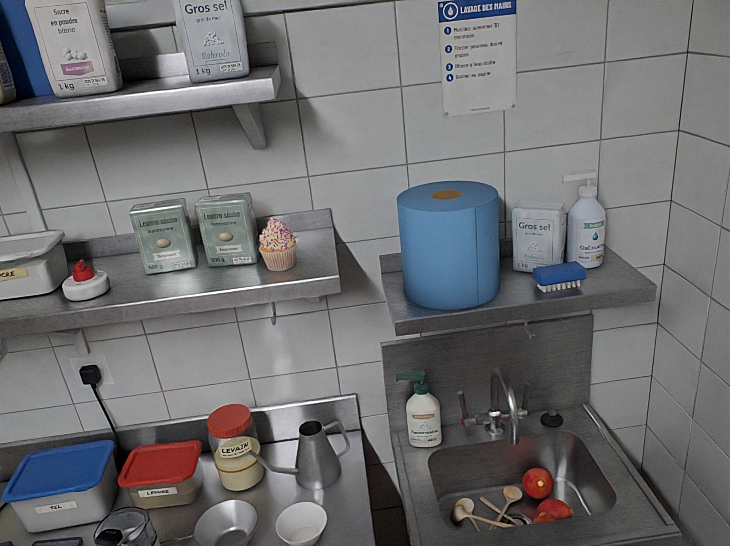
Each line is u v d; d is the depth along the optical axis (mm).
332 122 1173
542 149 1236
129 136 1147
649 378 1502
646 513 1166
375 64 1137
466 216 1046
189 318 1315
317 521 1184
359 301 1337
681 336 1340
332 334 1366
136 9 1045
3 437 1392
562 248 1196
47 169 1158
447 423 1466
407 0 1097
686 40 1174
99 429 1396
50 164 1155
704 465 1318
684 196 1258
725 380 1202
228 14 891
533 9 1124
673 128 1244
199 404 1407
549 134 1224
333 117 1169
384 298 1340
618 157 1258
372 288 1327
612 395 1512
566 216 1302
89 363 1335
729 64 1068
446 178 1241
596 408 1524
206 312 1313
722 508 1271
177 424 1397
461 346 1380
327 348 1378
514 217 1192
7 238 1121
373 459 1523
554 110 1205
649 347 1463
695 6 1141
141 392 1379
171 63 1091
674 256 1325
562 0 1123
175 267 1111
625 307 1410
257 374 1389
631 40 1164
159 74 1097
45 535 1248
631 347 1458
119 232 1222
